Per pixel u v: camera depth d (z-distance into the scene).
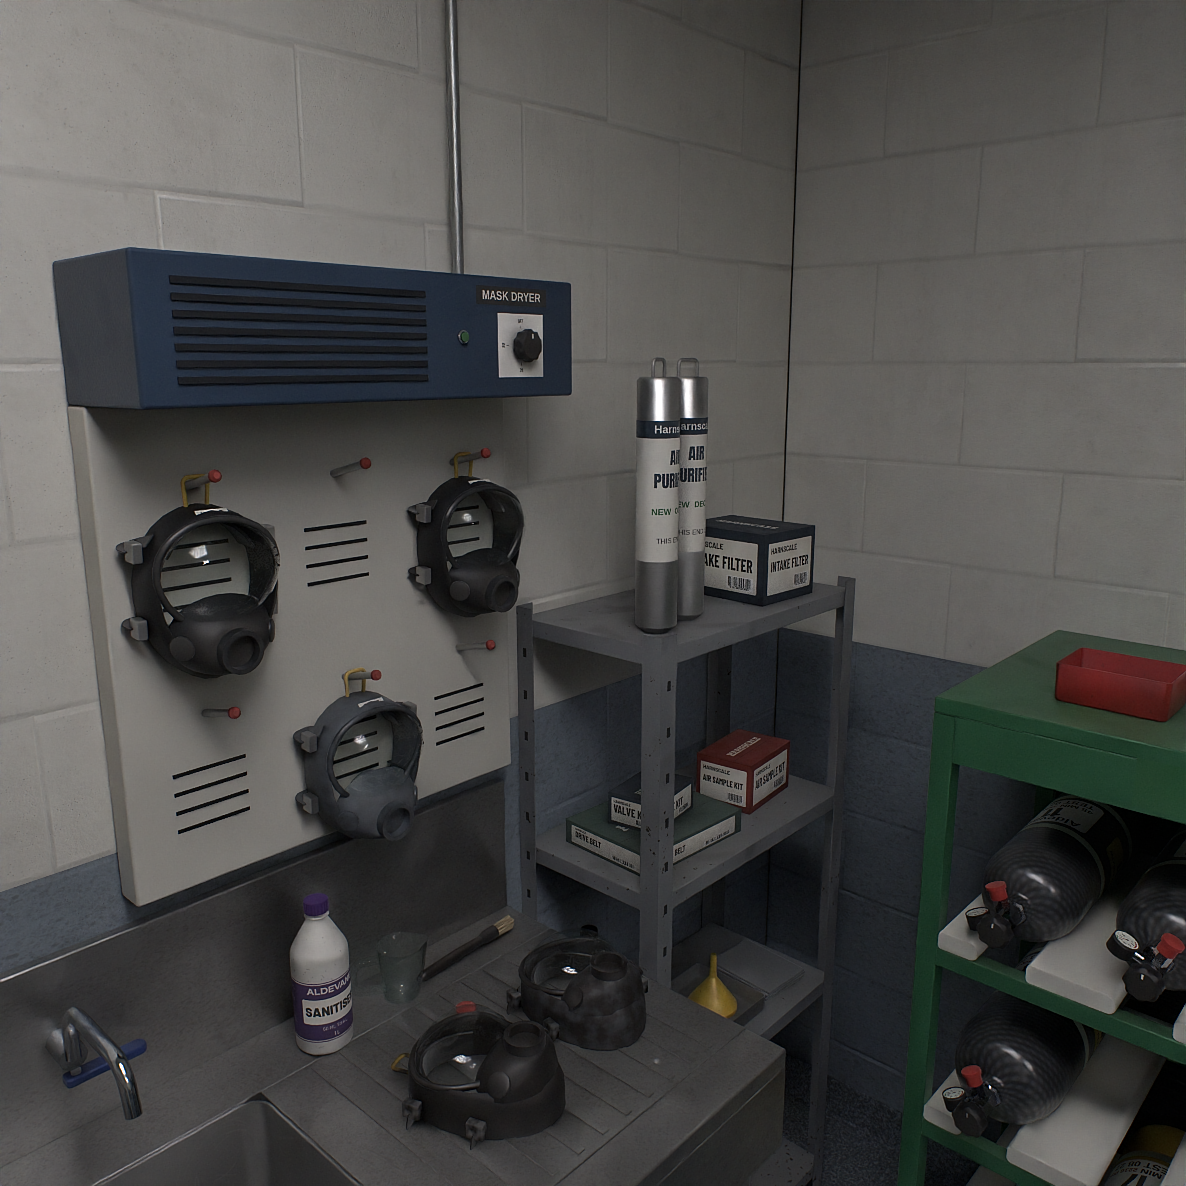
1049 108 1.823
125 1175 1.213
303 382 1.165
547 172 1.659
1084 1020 1.479
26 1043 1.218
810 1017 2.522
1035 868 1.567
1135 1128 1.916
